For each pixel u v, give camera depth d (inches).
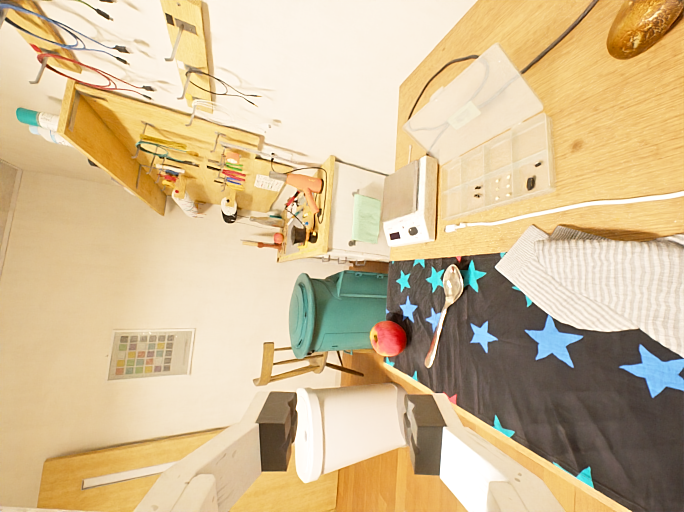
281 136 38.45
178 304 73.37
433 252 18.13
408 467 57.26
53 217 62.68
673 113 8.42
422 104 21.11
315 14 20.12
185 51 23.53
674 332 7.70
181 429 71.92
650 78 9.00
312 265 92.09
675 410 7.71
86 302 64.55
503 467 2.37
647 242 8.26
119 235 68.28
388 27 20.74
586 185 10.42
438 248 17.72
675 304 7.67
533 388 11.37
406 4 18.90
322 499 84.27
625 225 9.23
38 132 32.85
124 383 66.97
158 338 70.50
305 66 25.25
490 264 13.96
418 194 18.20
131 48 24.44
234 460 2.69
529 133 12.79
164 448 66.36
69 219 63.99
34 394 59.45
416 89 22.11
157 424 69.56
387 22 20.34
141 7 20.43
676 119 8.34
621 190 9.43
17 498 57.16
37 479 58.78
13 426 57.62
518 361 12.08
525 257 12.13
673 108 8.43
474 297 14.65
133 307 68.75
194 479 2.24
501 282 13.27
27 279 60.06
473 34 16.83
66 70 27.81
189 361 73.17
